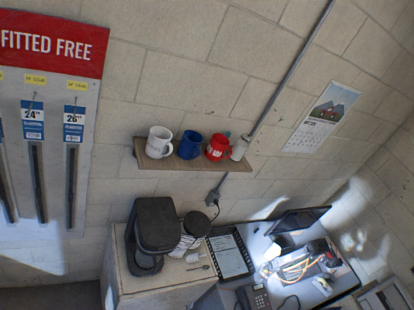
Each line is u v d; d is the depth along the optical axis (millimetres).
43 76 653
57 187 973
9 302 1404
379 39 995
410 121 1613
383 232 1740
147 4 631
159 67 777
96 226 1288
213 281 1281
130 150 986
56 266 1455
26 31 550
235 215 1764
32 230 1110
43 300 1521
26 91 663
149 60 749
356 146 1643
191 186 1313
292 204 1979
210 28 740
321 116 1248
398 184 1672
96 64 680
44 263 1385
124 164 1030
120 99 812
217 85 902
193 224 1287
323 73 1037
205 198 1451
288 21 805
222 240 1628
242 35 791
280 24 804
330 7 785
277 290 1500
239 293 1348
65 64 647
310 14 809
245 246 1673
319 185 1893
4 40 541
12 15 510
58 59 631
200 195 1408
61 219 1125
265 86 983
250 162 1337
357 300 1505
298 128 1255
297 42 879
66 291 1633
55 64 637
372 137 1636
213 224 1744
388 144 1752
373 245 1801
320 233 2093
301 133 1296
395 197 1685
